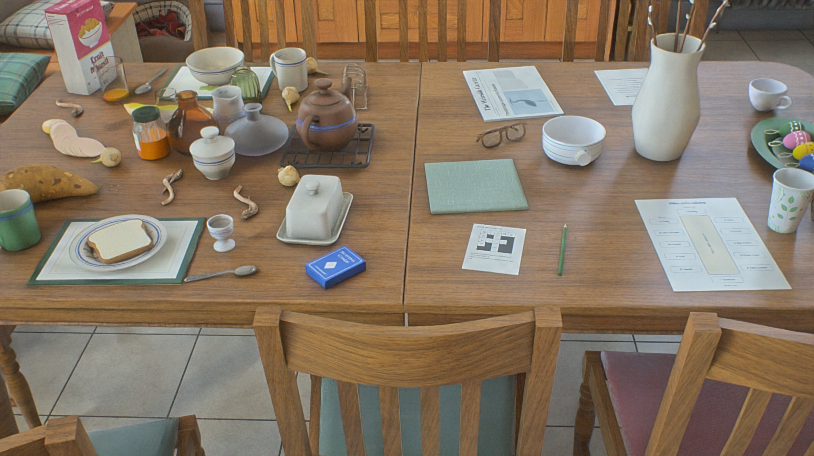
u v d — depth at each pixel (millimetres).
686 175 1753
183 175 1802
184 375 2346
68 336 2495
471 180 1749
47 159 1875
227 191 1743
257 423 2191
